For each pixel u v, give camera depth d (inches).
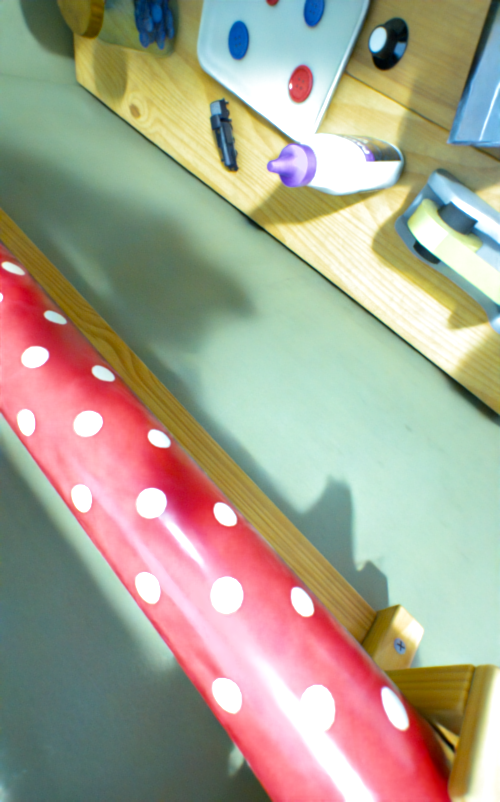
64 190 16.55
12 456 8.60
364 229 16.11
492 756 4.09
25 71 22.99
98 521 5.19
